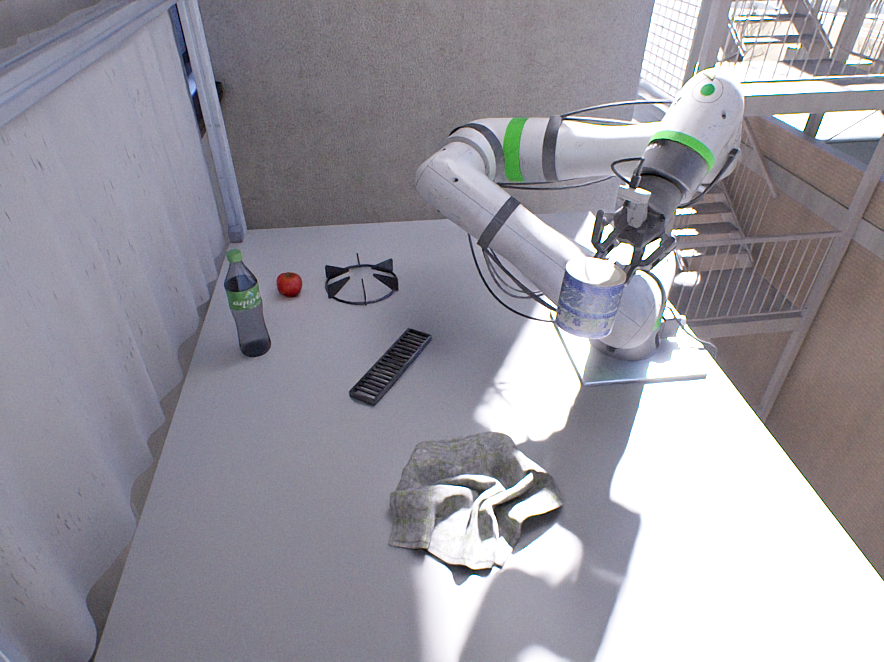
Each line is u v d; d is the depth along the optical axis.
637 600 0.865
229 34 1.928
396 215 2.400
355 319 1.420
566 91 2.200
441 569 0.904
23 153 0.764
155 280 1.214
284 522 0.970
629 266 0.915
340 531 0.957
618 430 1.134
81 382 0.873
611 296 0.864
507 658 0.800
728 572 0.901
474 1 1.975
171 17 1.422
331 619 0.842
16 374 0.703
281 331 1.382
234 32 1.927
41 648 0.726
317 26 1.952
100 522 0.874
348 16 1.947
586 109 1.100
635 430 1.134
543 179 1.174
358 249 1.691
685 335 1.377
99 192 0.965
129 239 1.046
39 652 0.726
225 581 0.888
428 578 0.892
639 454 1.086
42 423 0.749
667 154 0.895
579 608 0.856
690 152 0.889
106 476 0.879
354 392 1.194
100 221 0.974
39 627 0.714
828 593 0.874
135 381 1.056
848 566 0.909
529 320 1.418
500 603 0.861
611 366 1.267
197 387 1.229
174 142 1.338
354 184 2.295
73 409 0.804
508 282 1.553
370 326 1.398
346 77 2.059
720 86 0.888
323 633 0.827
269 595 0.871
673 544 0.939
